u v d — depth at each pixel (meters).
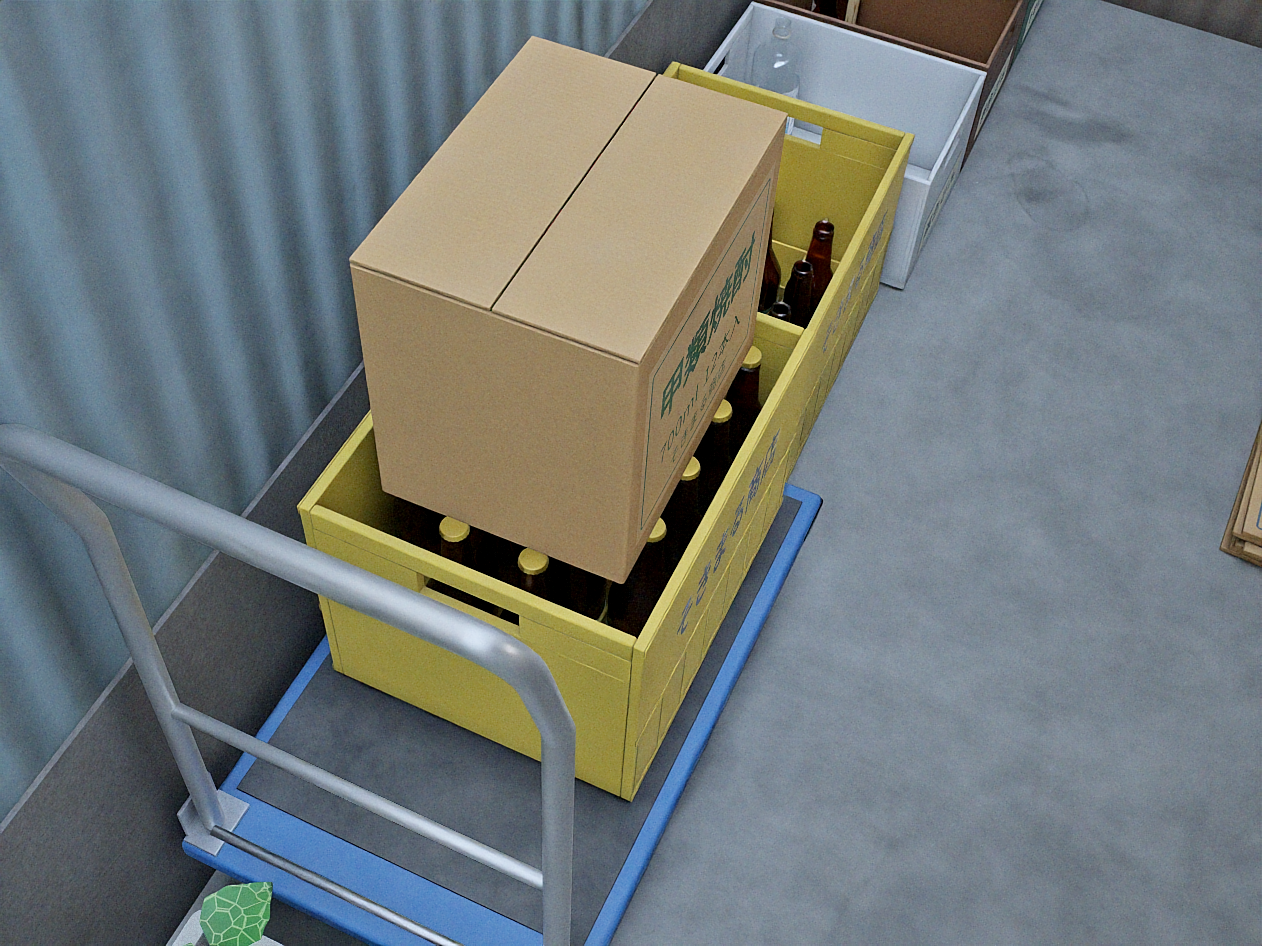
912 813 1.781
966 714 1.869
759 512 1.698
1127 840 1.770
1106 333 2.295
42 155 0.999
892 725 1.855
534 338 1.189
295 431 1.504
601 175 1.292
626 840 1.568
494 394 1.265
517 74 1.375
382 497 1.586
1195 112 2.651
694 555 1.413
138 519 1.284
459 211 1.256
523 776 1.609
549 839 1.166
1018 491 2.094
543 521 1.377
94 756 1.346
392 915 1.429
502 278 1.209
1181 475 2.125
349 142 1.391
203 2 1.103
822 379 2.053
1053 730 1.859
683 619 1.474
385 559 1.429
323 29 1.275
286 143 1.287
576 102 1.353
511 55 1.664
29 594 1.170
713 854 1.739
